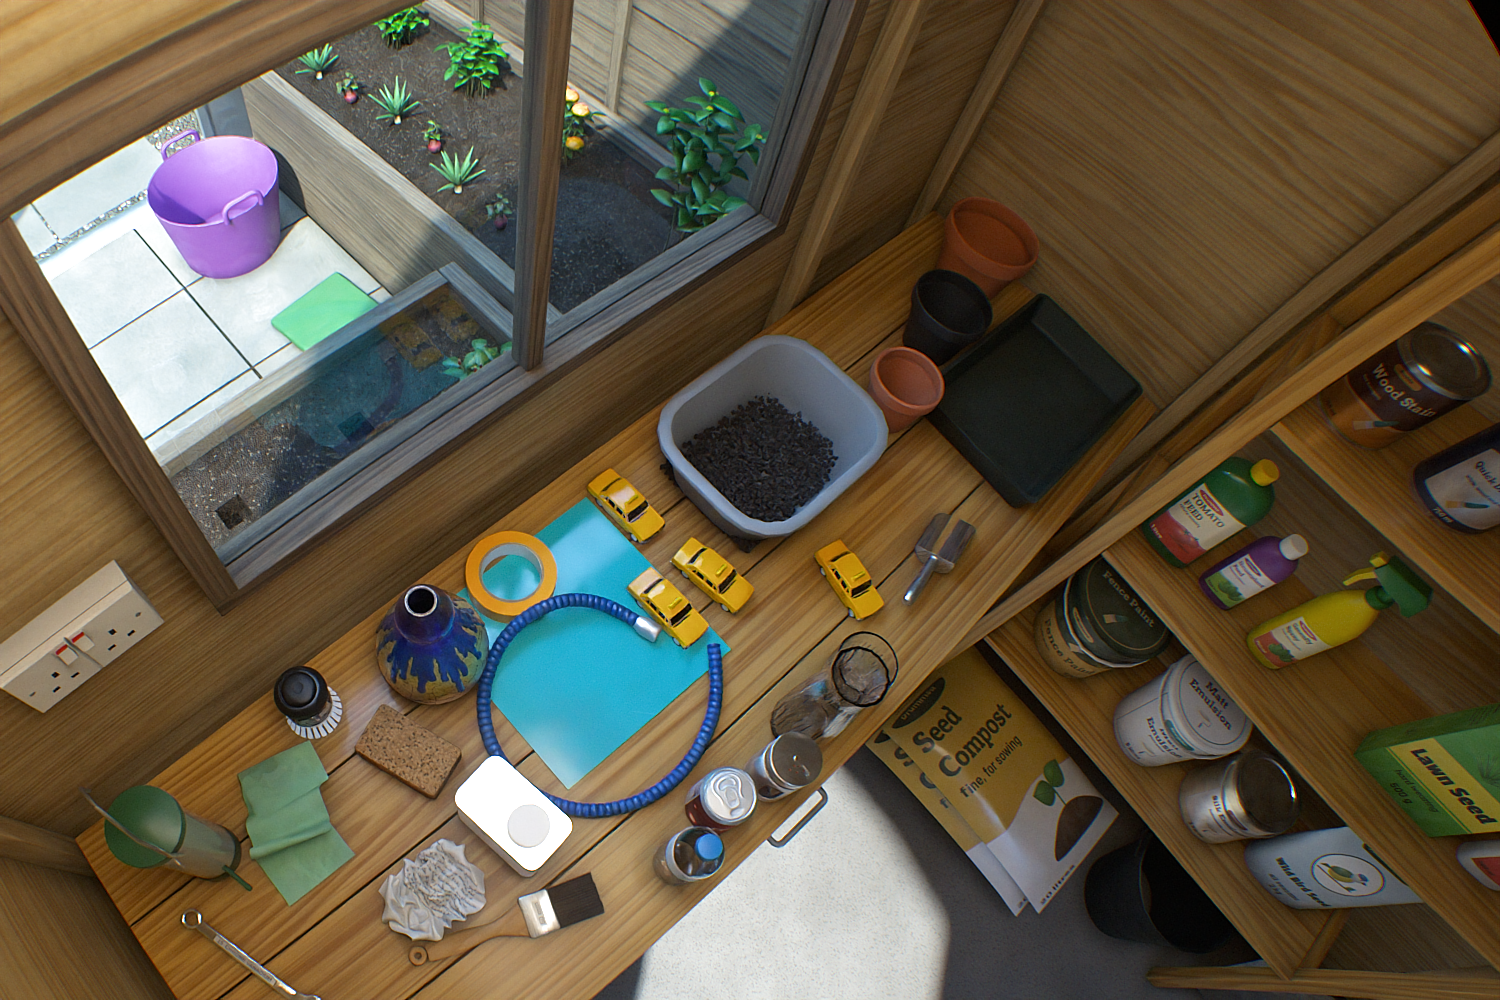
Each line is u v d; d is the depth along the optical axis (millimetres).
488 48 2021
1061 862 1656
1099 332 1321
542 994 960
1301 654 1070
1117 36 994
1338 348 763
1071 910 1775
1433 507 806
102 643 759
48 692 754
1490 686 1057
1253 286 1046
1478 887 1008
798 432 1224
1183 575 1199
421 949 970
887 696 1089
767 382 1220
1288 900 1352
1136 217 1137
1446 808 995
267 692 1092
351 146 2027
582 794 1046
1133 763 1486
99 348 2347
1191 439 1215
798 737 958
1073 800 1683
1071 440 1238
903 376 1215
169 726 1067
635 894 1001
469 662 1012
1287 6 829
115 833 783
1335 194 898
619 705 1084
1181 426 1283
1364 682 1130
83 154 398
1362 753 1069
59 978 851
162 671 950
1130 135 1066
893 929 1775
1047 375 1284
